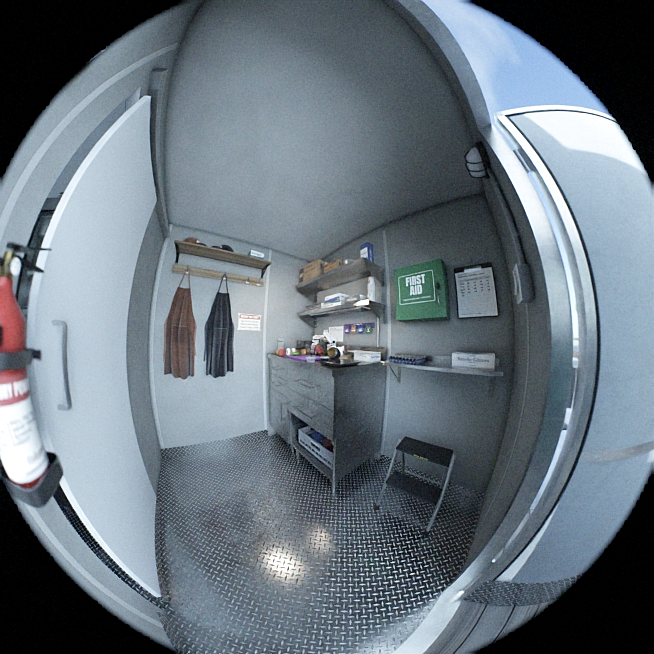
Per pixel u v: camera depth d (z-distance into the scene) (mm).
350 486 917
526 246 310
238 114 394
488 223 680
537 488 156
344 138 561
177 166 568
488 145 265
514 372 577
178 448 973
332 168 756
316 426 960
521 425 355
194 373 1146
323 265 1592
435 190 792
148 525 271
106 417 305
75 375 190
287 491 856
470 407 751
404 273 1010
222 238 1301
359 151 630
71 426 134
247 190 881
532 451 211
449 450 698
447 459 632
